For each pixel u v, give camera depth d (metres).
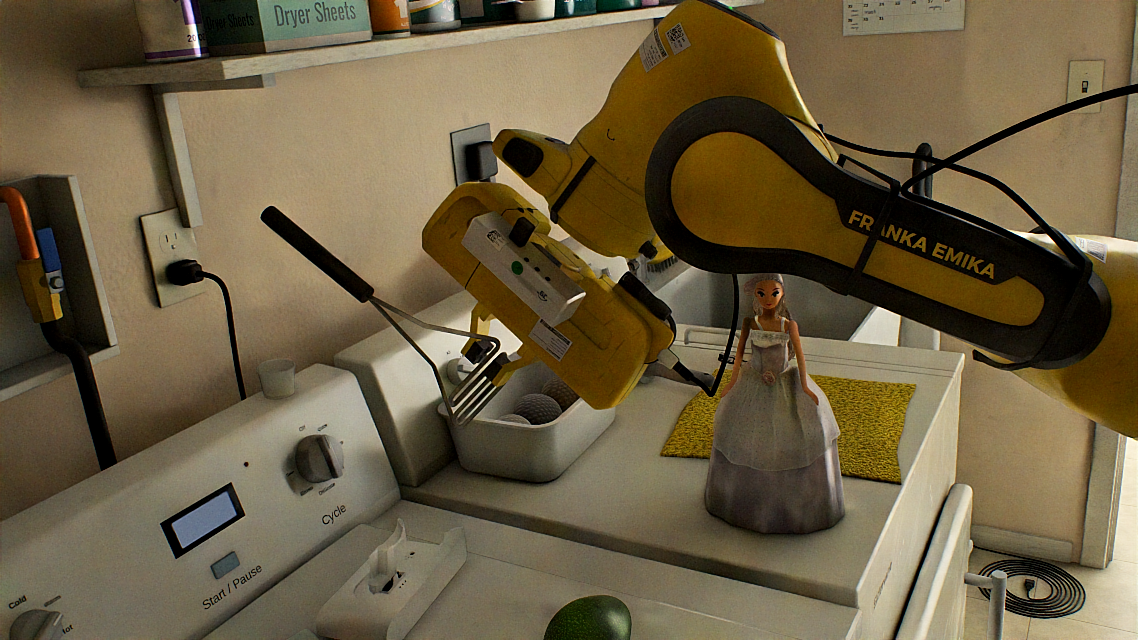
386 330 1.288
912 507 1.190
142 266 1.123
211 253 1.207
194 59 1.008
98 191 1.065
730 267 0.533
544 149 0.657
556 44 1.881
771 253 0.517
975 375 2.417
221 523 0.975
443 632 0.897
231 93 1.212
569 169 0.644
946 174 2.297
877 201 0.499
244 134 1.236
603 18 1.550
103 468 1.006
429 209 1.582
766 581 0.987
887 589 1.089
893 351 1.518
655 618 0.891
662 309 0.664
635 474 1.203
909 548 1.200
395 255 1.518
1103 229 2.162
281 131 1.290
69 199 0.971
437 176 1.593
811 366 1.489
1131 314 0.496
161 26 0.983
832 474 1.042
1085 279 0.478
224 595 0.963
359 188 1.432
